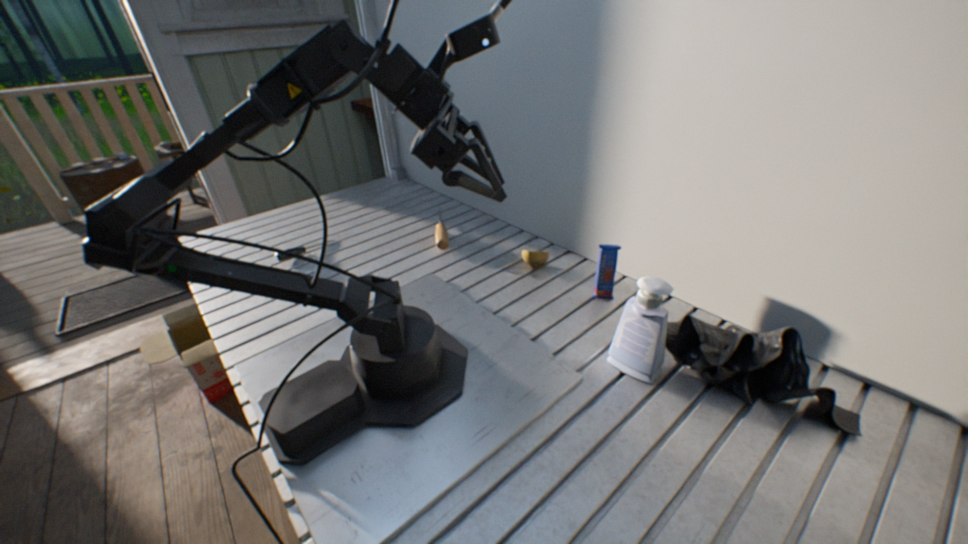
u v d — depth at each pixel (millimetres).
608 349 680
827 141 513
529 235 1009
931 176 456
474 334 695
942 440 503
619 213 793
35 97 2695
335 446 526
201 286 886
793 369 543
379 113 1293
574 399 583
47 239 2803
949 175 445
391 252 979
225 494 1217
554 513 453
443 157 402
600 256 729
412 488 474
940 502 443
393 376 548
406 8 1050
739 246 644
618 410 564
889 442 504
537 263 856
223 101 1626
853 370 589
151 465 1310
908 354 533
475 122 468
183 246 419
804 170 542
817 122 513
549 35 759
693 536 427
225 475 1269
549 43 766
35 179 2827
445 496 475
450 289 811
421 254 956
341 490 477
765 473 481
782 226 587
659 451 510
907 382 545
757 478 487
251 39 1587
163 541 1114
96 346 1811
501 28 839
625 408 566
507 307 786
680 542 423
